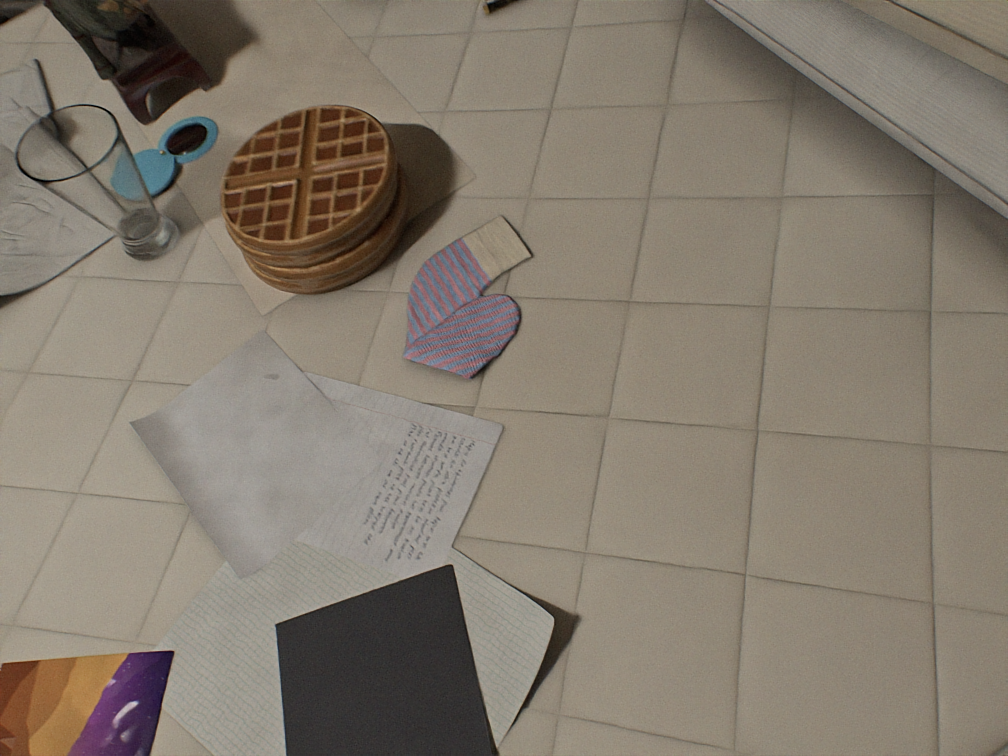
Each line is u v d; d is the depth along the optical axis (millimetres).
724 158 873
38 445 895
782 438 721
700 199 856
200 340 915
